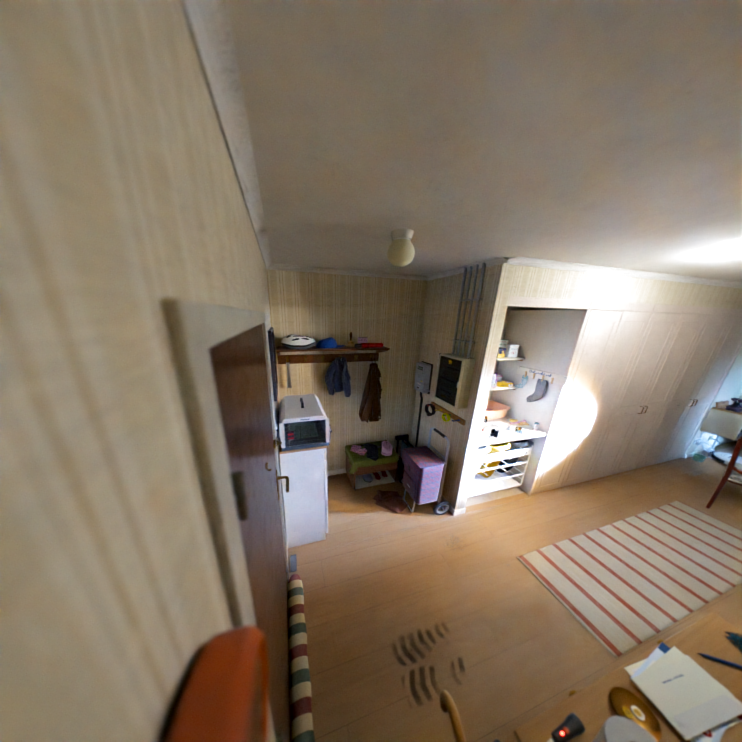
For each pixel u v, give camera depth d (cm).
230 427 37.5
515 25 32.2
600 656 128.1
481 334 174.1
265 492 77.2
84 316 11.2
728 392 297.3
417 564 173.7
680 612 148.0
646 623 142.3
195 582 20.9
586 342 197.5
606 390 225.8
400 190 74.8
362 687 115.6
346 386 225.2
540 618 143.8
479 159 59.5
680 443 303.5
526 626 139.9
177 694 16.7
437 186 72.1
